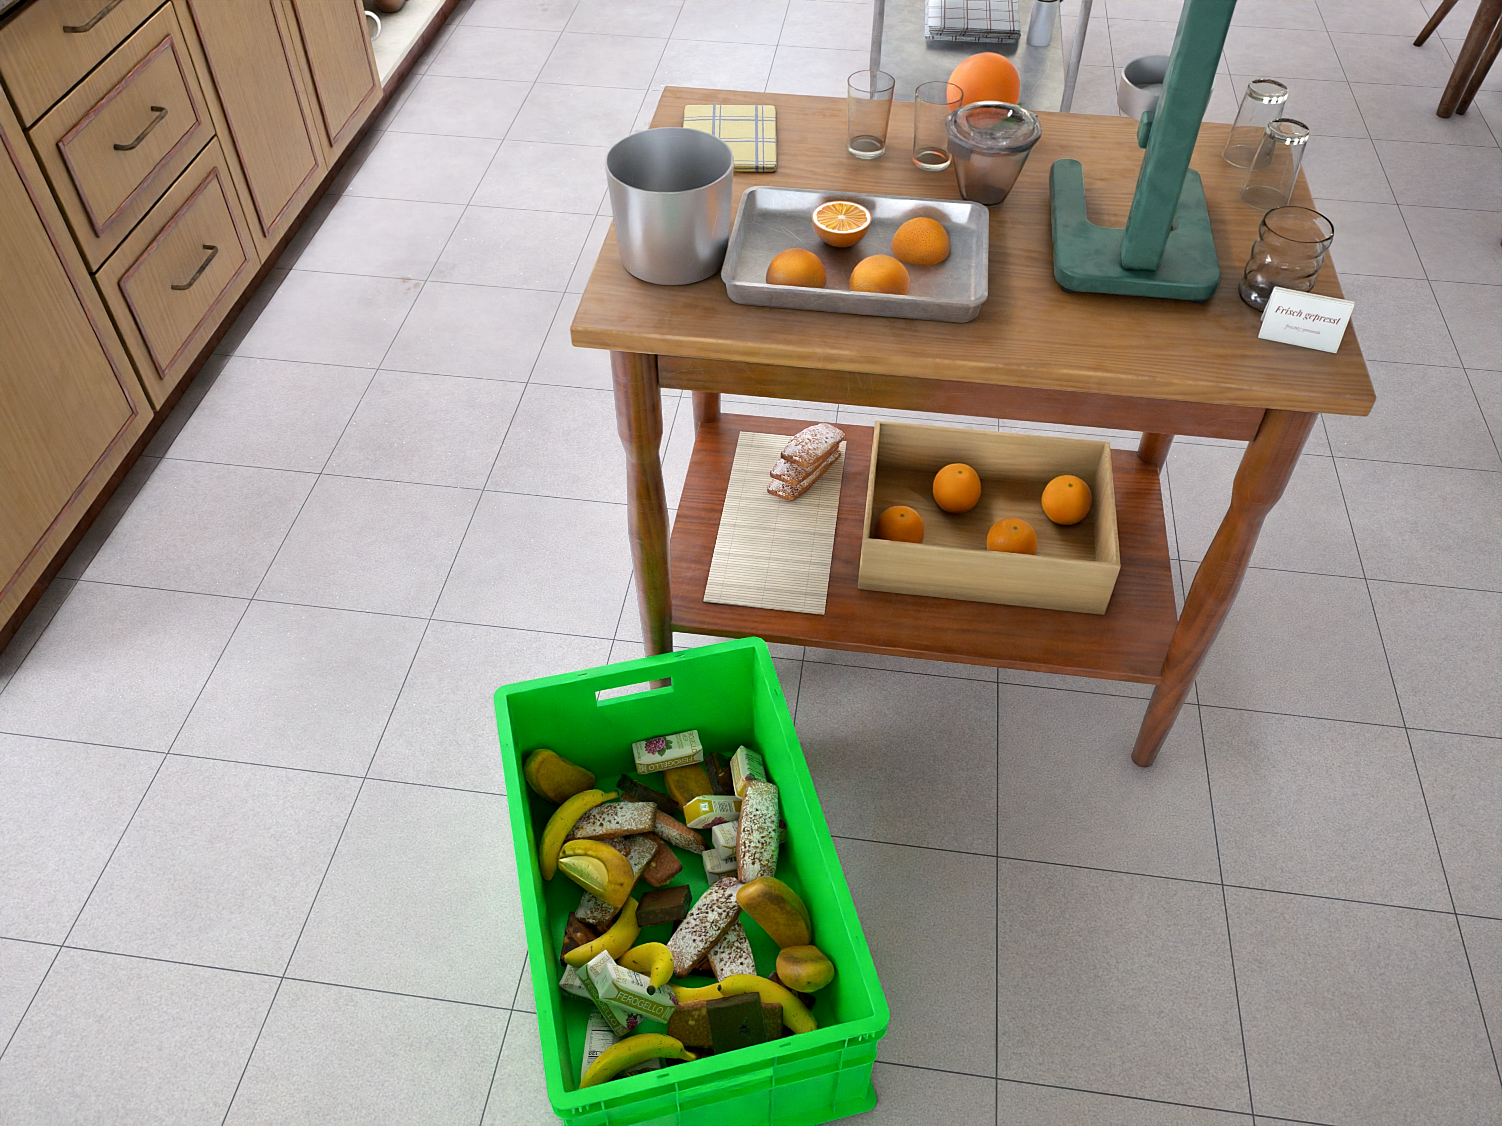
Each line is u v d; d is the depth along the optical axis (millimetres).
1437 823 1883
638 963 1670
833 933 1570
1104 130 1723
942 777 1939
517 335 2713
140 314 2284
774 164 1642
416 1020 1676
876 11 2807
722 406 2550
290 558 2258
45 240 2009
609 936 1683
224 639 2129
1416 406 2550
